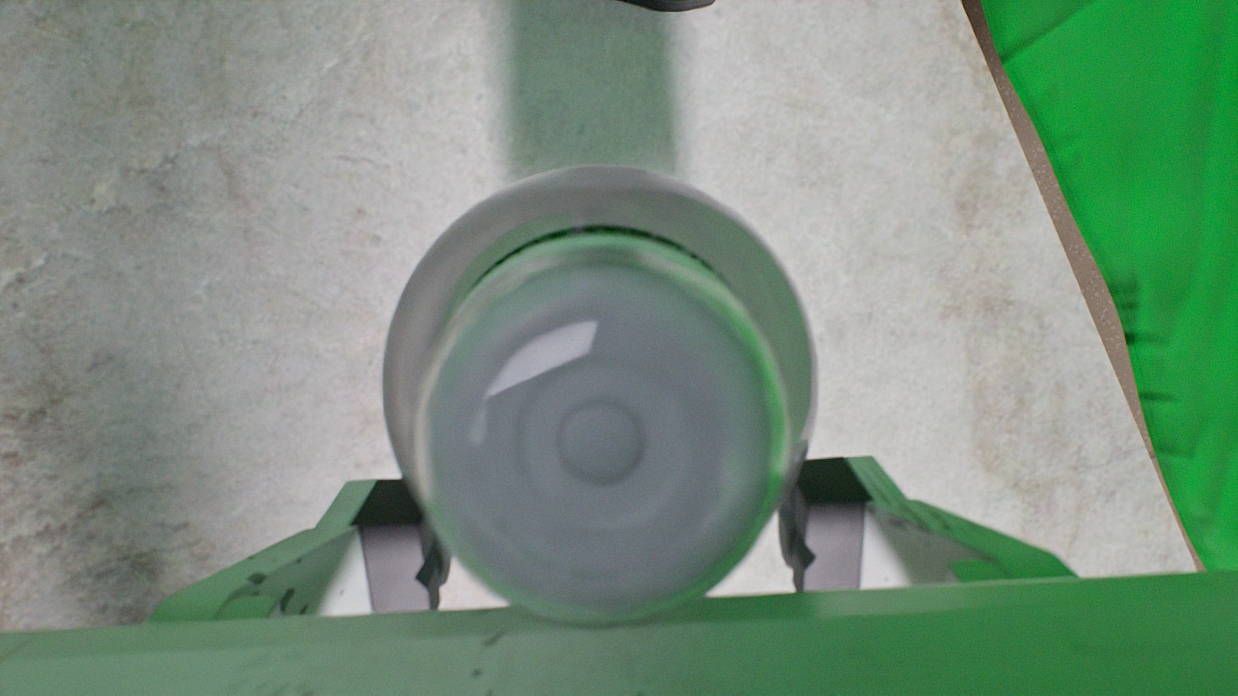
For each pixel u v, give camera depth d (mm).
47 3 261
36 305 263
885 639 65
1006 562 88
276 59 264
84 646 69
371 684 62
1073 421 274
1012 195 273
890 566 104
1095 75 234
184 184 264
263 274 265
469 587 269
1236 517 248
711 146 269
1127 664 62
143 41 262
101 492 264
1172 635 65
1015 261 273
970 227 272
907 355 272
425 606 109
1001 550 91
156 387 264
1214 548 265
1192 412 251
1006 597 71
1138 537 276
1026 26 252
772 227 270
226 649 67
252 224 264
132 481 264
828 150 270
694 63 268
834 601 71
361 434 267
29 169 262
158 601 265
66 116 262
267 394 265
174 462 265
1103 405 275
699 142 269
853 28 270
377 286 266
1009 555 90
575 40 267
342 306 266
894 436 273
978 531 96
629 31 268
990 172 272
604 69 268
